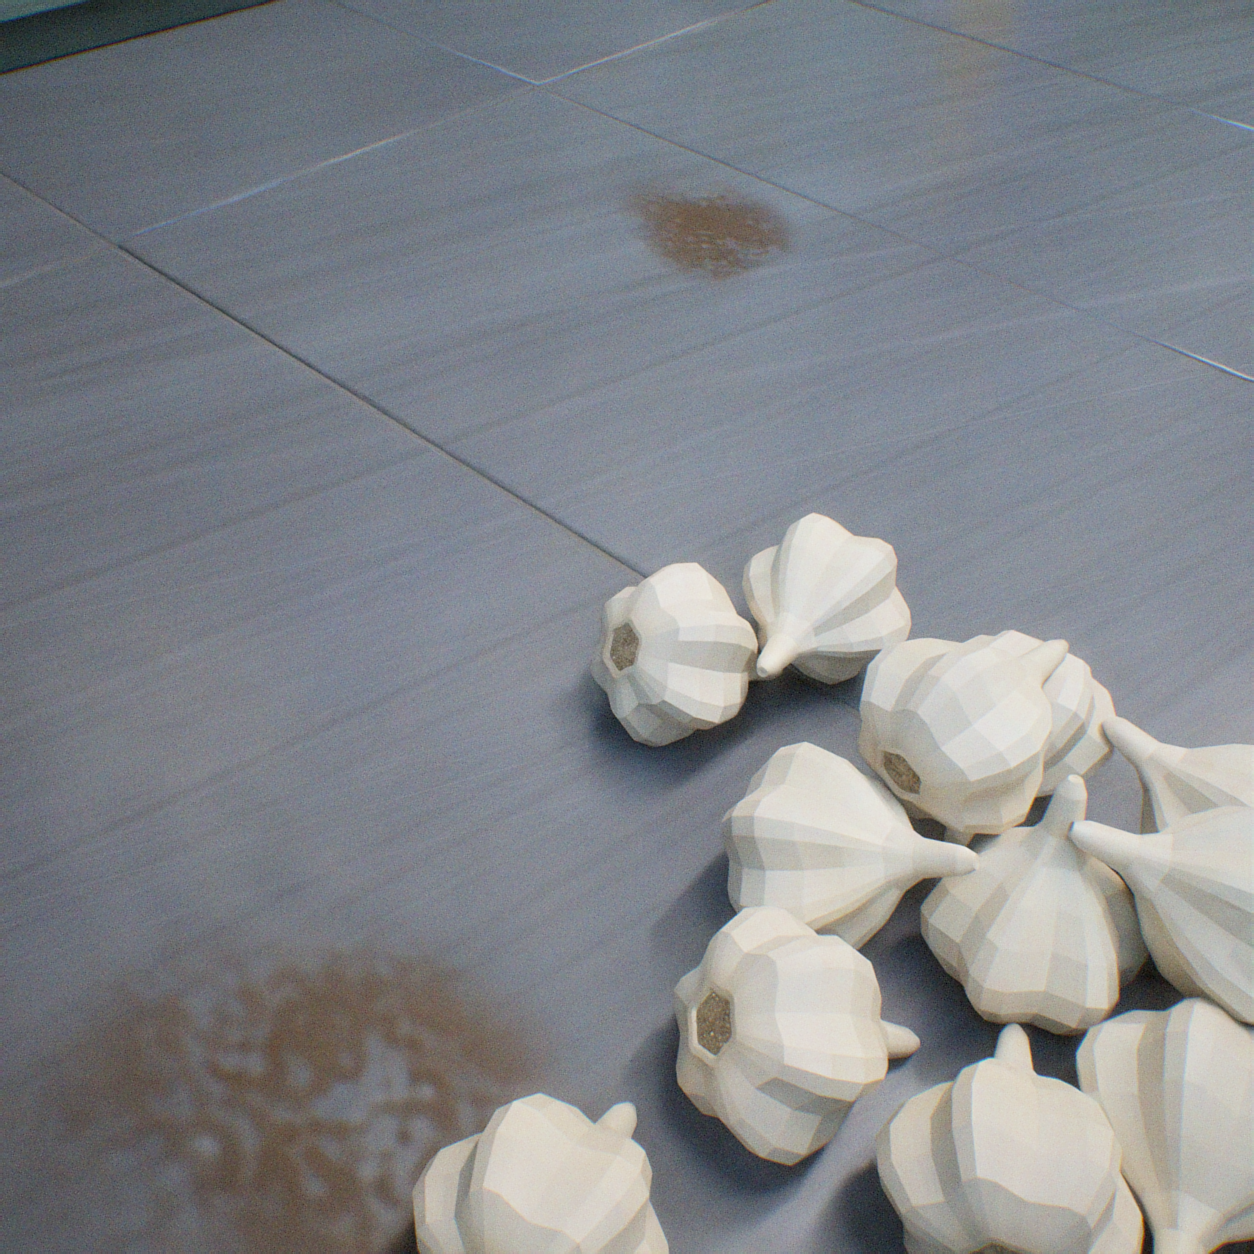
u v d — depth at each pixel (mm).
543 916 342
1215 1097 262
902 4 921
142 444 485
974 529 476
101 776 368
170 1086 302
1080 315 599
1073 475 504
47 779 366
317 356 536
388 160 680
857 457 505
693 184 680
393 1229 281
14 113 697
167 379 518
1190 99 814
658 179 682
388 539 452
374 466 483
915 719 311
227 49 783
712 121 746
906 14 905
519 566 445
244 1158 290
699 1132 301
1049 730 313
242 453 484
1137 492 498
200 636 411
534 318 569
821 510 479
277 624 418
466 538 455
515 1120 249
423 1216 248
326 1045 311
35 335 536
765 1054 268
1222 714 412
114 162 660
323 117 716
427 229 625
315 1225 280
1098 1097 278
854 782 318
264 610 422
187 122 701
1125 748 351
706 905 347
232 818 359
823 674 393
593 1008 323
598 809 369
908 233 653
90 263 583
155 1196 283
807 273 614
